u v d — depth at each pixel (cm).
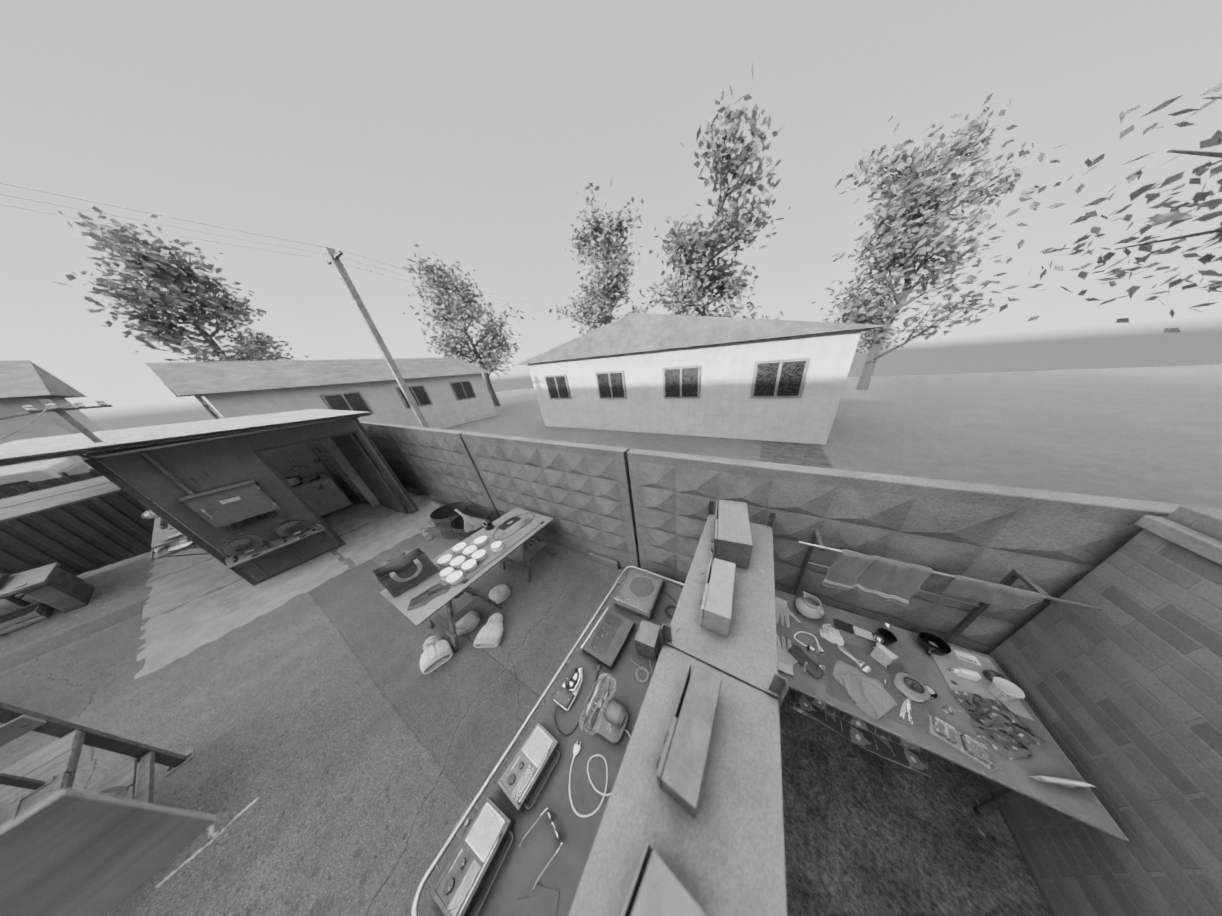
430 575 213.8
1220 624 73.4
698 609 101.7
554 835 105.0
